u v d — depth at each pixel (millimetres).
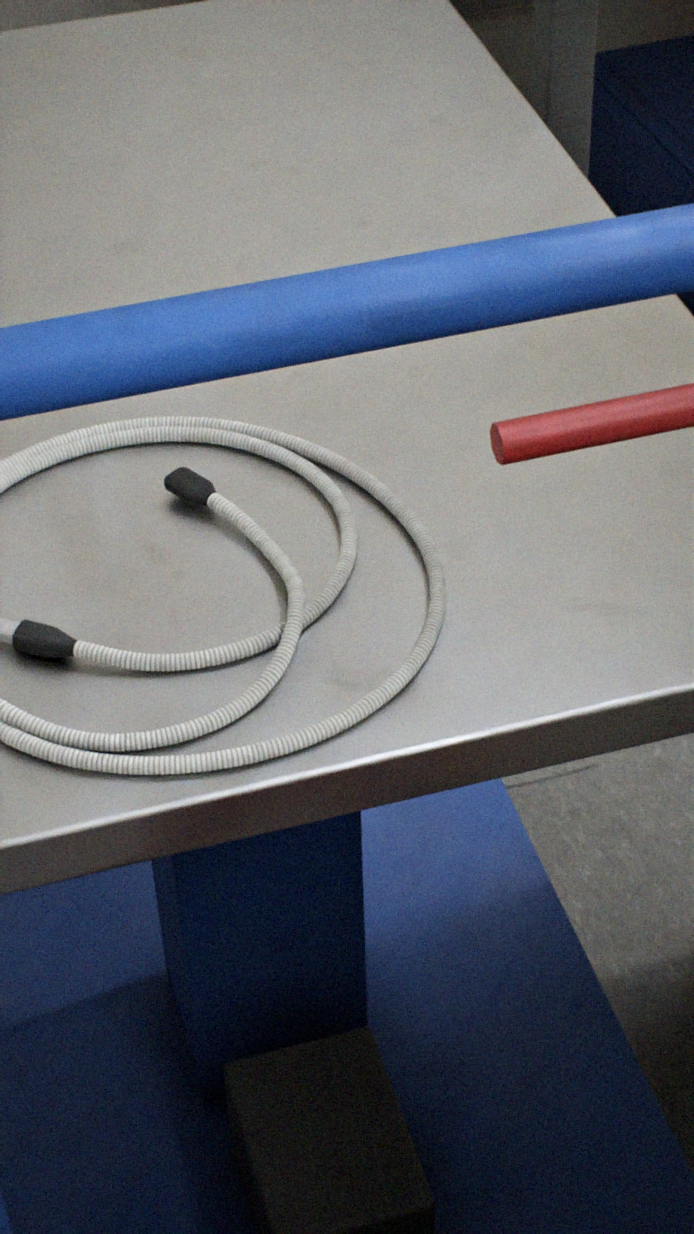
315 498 931
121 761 796
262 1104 1247
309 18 1314
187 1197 1313
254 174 1161
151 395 997
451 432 967
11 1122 1360
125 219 1127
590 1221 1291
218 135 1198
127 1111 1364
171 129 1205
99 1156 1338
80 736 807
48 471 953
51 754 802
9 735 810
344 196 1139
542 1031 1404
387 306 549
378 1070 1264
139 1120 1358
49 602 881
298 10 1324
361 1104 1245
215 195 1144
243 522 906
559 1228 1288
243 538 911
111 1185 1321
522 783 1789
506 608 870
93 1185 1321
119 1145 1344
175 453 961
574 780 1790
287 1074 1264
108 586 888
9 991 1444
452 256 557
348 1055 1273
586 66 1573
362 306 548
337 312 546
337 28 1302
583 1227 1288
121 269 1087
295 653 852
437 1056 1391
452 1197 1307
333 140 1189
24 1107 1369
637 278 566
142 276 1081
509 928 1475
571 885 1699
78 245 1107
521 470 943
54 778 800
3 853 777
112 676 844
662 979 1621
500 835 1544
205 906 1233
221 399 993
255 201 1138
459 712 822
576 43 1557
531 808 1766
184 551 905
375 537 909
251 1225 1296
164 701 832
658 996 1609
